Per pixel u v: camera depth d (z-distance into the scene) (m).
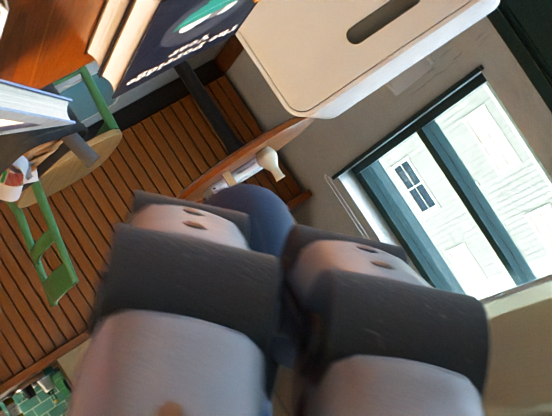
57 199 4.828
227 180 3.365
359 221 5.016
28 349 4.583
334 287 0.085
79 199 4.881
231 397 0.075
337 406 0.078
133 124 5.101
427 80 3.988
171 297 0.081
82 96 4.377
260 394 0.078
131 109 5.120
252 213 0.137
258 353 0.080
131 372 0.074
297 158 5.205
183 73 3.529
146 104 5.156
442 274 4.942
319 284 0.091
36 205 4.783
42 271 3.321
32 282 4.675
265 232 0.137
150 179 5.037
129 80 1.044
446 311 0.086
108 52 1.017
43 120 0.846
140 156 5.037
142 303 0.080
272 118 5.203
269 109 5.179
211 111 3.520
